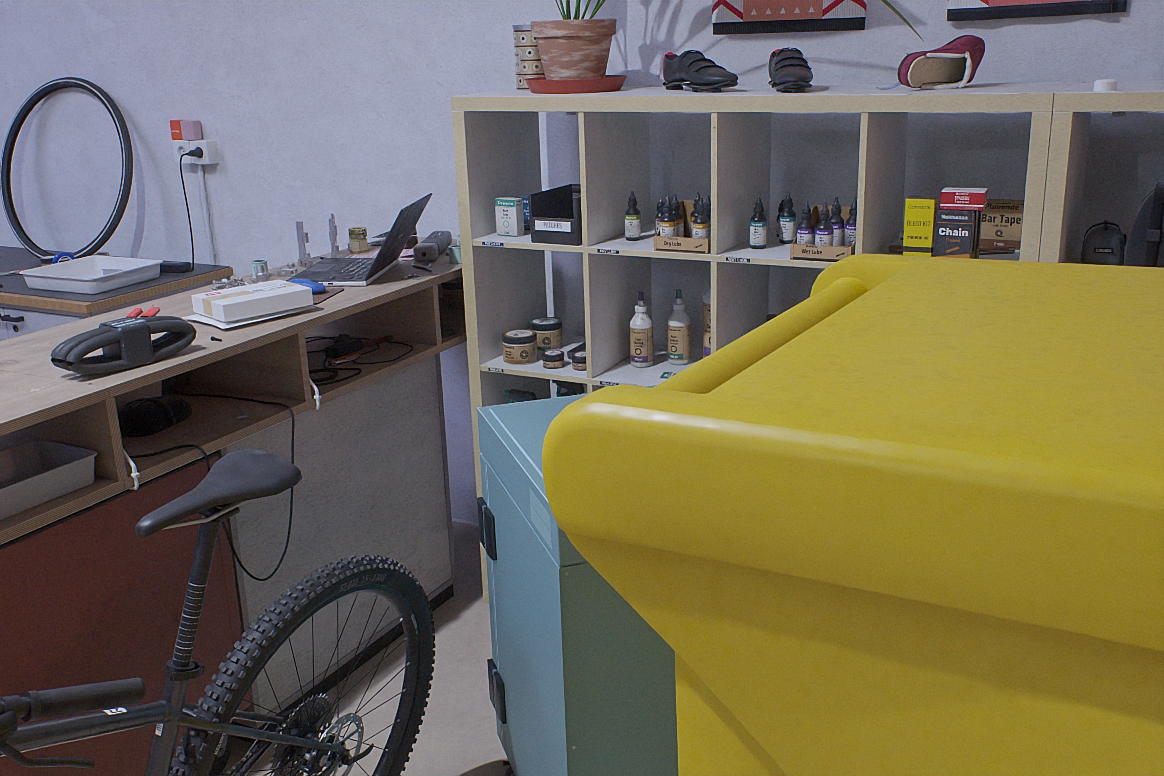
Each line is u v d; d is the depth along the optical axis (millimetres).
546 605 2050
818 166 3114
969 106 2434
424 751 2755
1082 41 2741
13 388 2213
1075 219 2652
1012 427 951
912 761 1009
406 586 2276
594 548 1128
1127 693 896
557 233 2991
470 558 3752
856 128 3039
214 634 2581
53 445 2285
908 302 1396
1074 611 883
